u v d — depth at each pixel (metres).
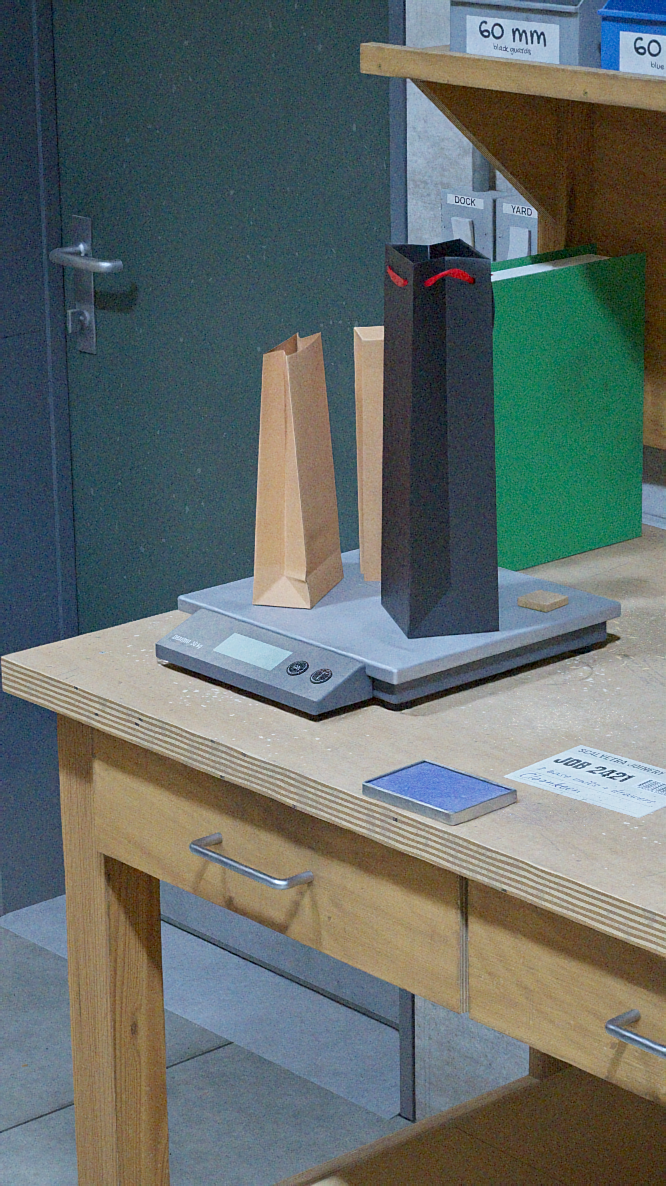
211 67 4.056
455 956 2.553
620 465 3.267
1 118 4.292
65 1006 4.297
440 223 3.549
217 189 4.101
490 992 2.528
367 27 3.806
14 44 4.280
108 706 2.822
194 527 4.298
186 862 2.824
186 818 2.809
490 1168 3.099
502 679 2.855
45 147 4.341
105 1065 3.038
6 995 4.336
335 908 2.665
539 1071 3.552
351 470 4.009
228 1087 4.043
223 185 4.089
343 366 3.977
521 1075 3.758
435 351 2.756
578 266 3.158
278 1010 4.259
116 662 2.921
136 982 3.027
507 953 2.501
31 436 4.446
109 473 4.428
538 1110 3.222
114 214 4.288
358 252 3.908
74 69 4.289
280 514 2.905
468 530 2.806
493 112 3.179
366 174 3.865
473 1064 3.825
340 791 2.583
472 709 2.773
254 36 3.976
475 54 2.984
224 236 4.110
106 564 4.482
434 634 2.820
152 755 2.830
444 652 2.776
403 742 2.691
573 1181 3.069
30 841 4.609
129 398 4.352
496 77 2.947
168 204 4.189
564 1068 3.517
